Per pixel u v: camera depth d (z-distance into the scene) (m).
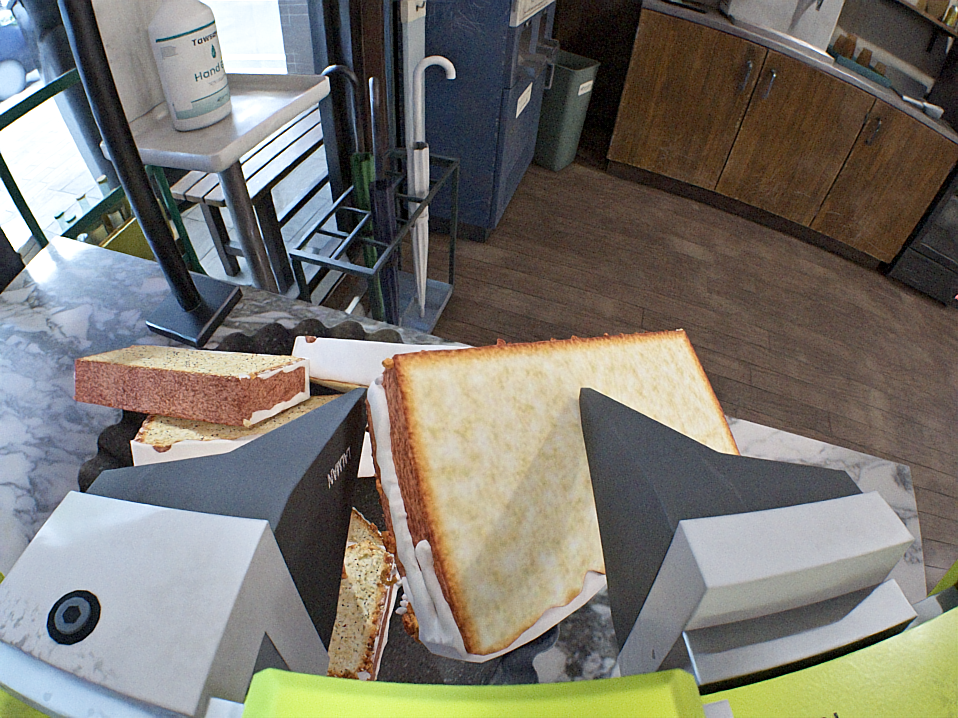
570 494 0.104
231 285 0.341
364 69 1.158
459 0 1.078
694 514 0.059
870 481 0.272
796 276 1.787
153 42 0.341
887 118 1.344
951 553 0.991
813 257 1.898
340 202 1.041
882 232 1.707
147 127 0.440
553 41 1.477
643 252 1.779
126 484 0.062
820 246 1.967
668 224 1.920
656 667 0.057
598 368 0.127
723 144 1.781
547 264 1.690
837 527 0.051
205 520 0.055
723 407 1.341
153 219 0.257
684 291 1.655
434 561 0.083
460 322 1.493
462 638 0.078
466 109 1.340
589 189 2.039
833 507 0.054
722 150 1.803
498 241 1.756
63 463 0.247
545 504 0.099
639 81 1.720
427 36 1.187
